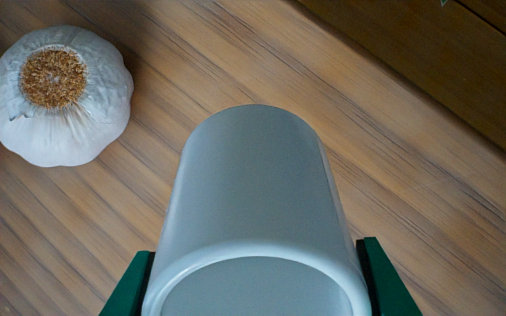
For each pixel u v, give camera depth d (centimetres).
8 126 24.5
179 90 27.3
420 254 24.2
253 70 26.4
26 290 29.3
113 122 25.2
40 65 24.5
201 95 27.0
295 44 25.9
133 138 27.8
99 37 26.5
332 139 25.3
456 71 74.2
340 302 15.2
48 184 29.0
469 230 23.7
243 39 26.5
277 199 14.0
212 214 13.8
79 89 24.6
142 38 27.9
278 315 16.8
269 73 26.2
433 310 24.0
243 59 26.5
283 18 26.1
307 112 25.7
